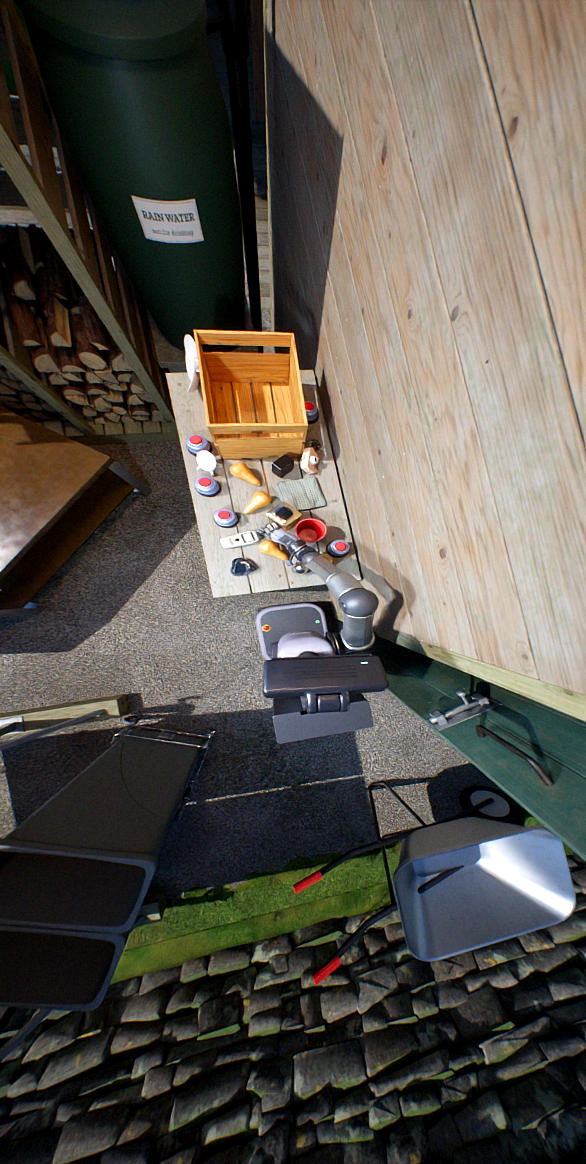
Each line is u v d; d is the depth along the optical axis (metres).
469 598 0.489
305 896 1.705
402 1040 1.270
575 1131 1.032
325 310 0.845
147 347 1.389
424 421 0.505
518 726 0.624
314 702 0.448
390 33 0.395
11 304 1.087
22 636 1.600
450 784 1.852
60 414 1.546
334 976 1.480
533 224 0.278
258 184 1.931
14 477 1.238
